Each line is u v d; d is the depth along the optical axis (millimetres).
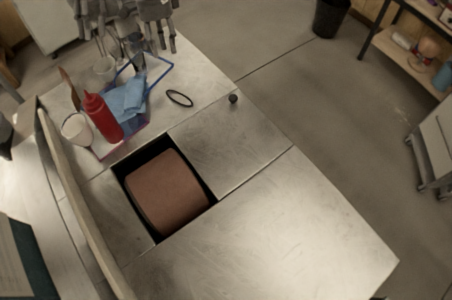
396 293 1191
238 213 604
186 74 818
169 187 619
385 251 541
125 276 531
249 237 576
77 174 654
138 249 562
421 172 1453
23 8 1593
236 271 539
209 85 793
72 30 2052
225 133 710
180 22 2341
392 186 1522
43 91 1974
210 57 2088
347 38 2236
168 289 519
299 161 666
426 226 1372
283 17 2372
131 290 506
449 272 1204
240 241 572
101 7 489
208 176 650
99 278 525
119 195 627
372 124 1759
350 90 1915
